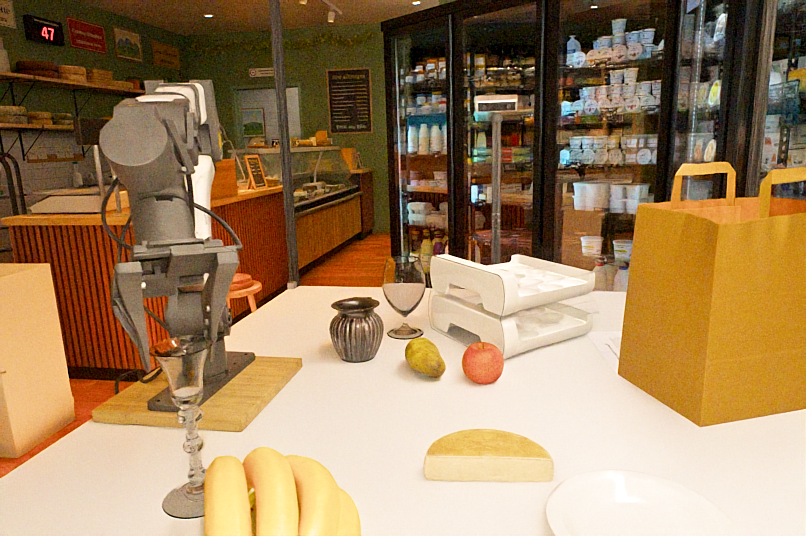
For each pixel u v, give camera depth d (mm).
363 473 637
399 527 545
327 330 1131
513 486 605
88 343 3086
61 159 5749
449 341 1049
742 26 1616
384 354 994
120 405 783
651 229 787
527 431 718
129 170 510
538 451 620
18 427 2377
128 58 6779
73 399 2697
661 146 2411
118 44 6604
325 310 1268
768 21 1161
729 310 682
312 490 492
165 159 525
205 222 818
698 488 592
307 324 1173
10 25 5183
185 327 784
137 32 6920
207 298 587
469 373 851
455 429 728
